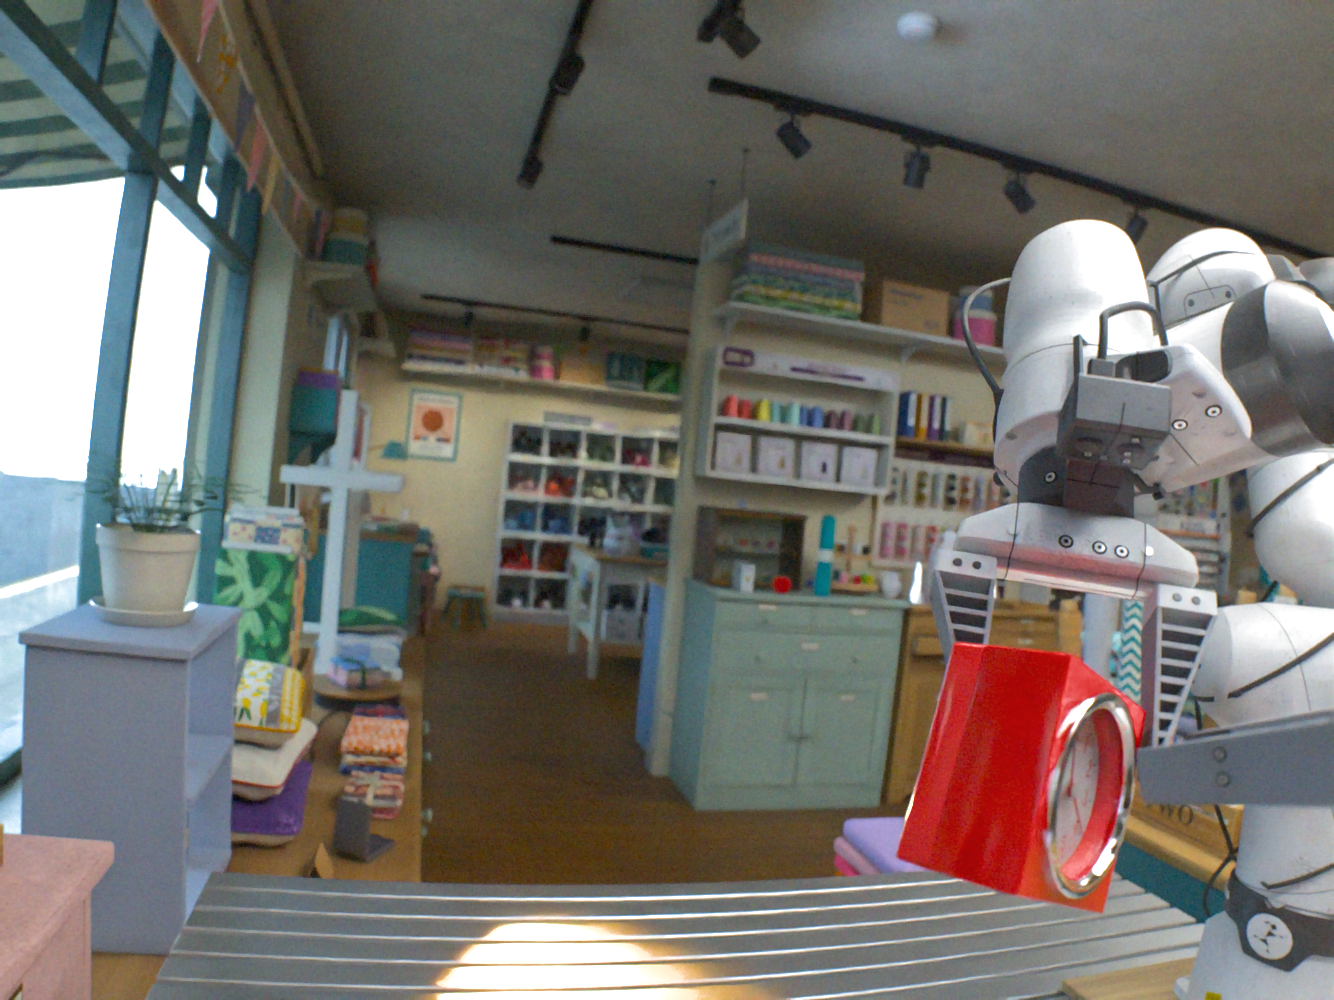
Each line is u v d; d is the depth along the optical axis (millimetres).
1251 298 455
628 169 3499
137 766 1056
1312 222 2986
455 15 2317
